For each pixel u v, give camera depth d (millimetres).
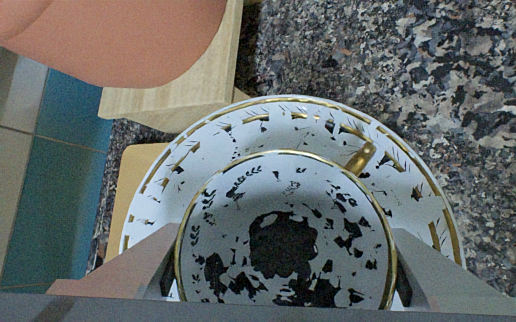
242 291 144
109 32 302
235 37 392
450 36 395
